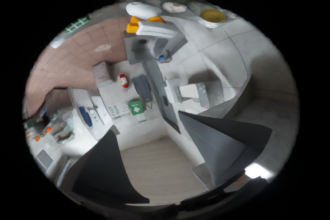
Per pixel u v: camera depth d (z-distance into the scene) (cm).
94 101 268.4
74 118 145.7
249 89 12.0
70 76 82.7
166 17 15.7
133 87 180.4
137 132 215.0
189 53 33.9
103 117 308.2
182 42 29.6
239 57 12.5
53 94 60.8
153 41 38.5
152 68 140.0
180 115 7.7
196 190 56.2
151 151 192.5
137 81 173.1
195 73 40.9
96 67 108.5
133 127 207.9
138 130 214.2
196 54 30.3
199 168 25.3
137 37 20.8
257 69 8.9
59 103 82.7
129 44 25.4
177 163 133.5
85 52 51.0
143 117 208.0
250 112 9.3
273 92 6.5
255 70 10.0
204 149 5.2
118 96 175.8
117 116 186.4
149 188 77.9
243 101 11.3
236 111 10.8
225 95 29.4
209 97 27.5
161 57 51.2
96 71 111.8
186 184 75.7
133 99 188.7
